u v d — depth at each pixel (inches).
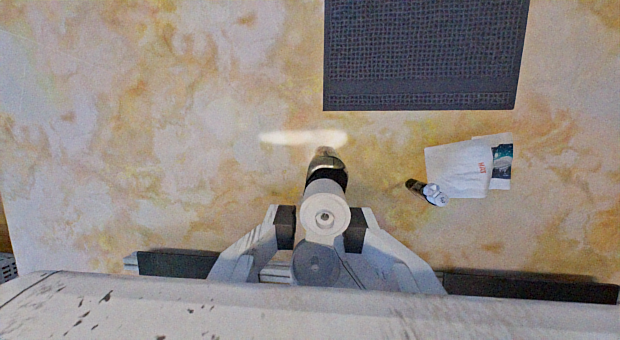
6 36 15.18
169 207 15.69
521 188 12.67
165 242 16.18
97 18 14.19
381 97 12.73
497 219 13.09
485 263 13.58
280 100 13.57
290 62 13.15
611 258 12.66
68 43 14.70
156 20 13.74
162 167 15.27
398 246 2.59
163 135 14.89
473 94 12.13
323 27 12.63
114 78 14.68
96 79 14.85
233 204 15.04
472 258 13.63
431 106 12.48
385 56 12.37
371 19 12.17
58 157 16.18
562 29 11.27
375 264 2.93
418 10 11.83
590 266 12.86
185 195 15.38
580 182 12.25
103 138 15.48
